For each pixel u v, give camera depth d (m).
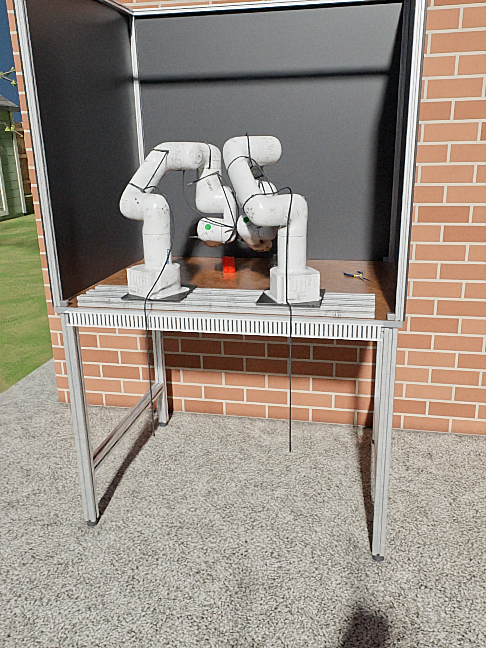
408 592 1.672
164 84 2.238
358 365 2.529
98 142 1.976
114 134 2.095
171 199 2.369
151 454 2.420
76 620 1.599
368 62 2.075
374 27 2.039
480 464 2.304
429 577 1.727
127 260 2.254
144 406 2.370
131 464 2.349
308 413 2.647
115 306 1.712
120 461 2.373
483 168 2.196
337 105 2.137
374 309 1.560
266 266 2.222
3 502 2.123
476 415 2.491
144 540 1.906
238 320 1.603
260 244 1.832
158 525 1.978
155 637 1.539
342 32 2.063
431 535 1.905
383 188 2.192
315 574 1.745
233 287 1.922
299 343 2.553
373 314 1.566
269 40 2.118
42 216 1.660
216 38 2.152
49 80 1.667
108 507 2.080
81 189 1.874
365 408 2.583
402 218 1.464
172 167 1.761
